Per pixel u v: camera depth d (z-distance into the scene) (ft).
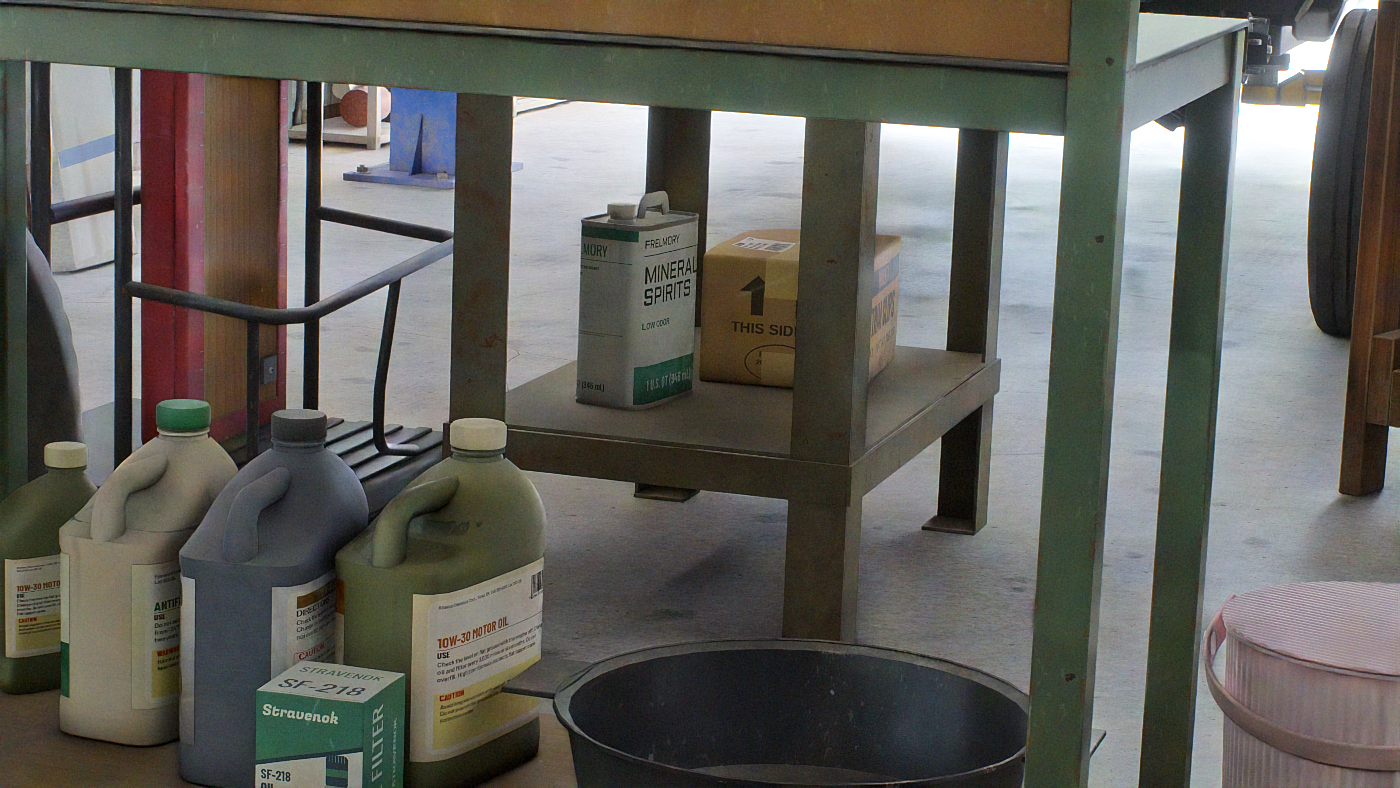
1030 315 21.022
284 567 8.417
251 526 8.447
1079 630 7.021
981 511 14.774
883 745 8.890
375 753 8.179
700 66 7.104
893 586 13.680
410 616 8.431
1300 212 26.978
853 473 12.292
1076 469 6.956
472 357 12.719
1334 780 8.738
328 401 17.221
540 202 25.695
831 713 8.941
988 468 14.831
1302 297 22.265
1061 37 6.808
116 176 12.358
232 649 8.487
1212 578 14.045
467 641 8.538
